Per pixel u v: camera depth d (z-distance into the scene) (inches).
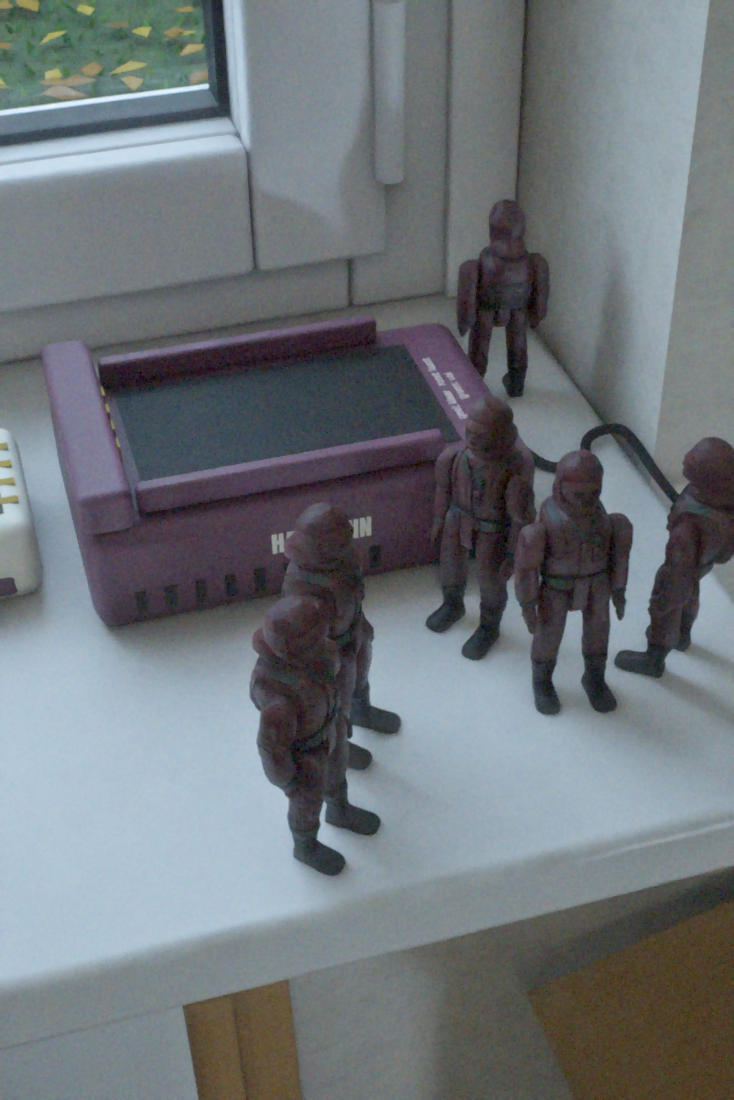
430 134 27.49
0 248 25.52
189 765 20.09
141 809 19.50
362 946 18.71
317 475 21.81
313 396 23.66
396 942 18.86
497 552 20.90
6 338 27.51
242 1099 30.52
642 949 28.98
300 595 18.60
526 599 20.00
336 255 27.44
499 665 21.51
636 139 23.23
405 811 19.42
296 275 28.45
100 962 17.70
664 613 20.23
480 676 21.34
